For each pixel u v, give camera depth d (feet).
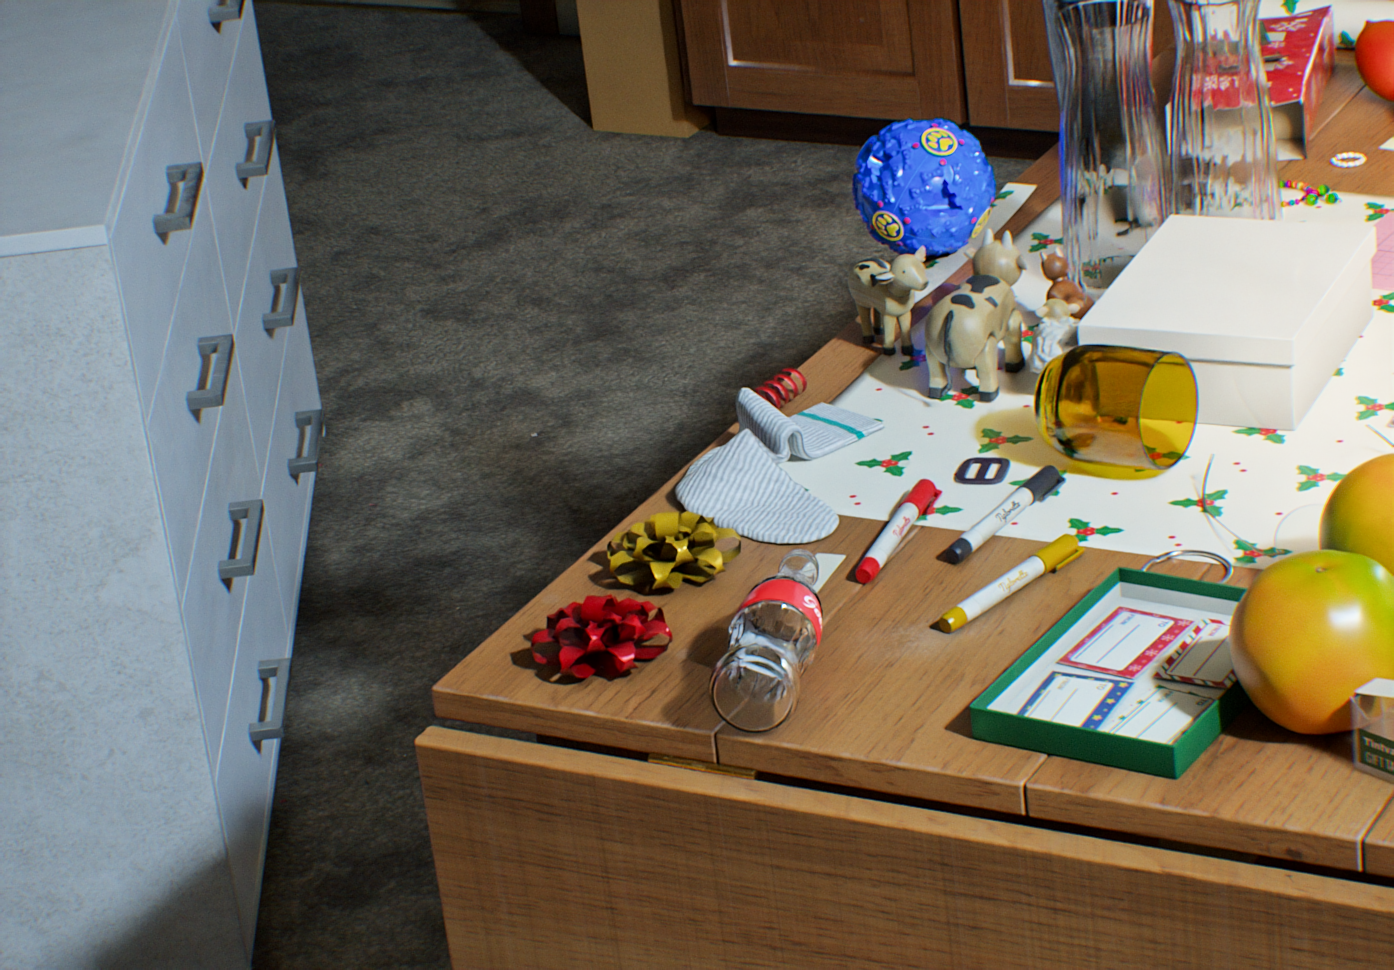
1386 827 6.572
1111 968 6.829
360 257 16.570
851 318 15.326
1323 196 9.223
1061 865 6.783
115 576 10.570
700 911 7.250
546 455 14.445
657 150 17.390
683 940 7.304
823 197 16.608
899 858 6.956
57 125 10.931
